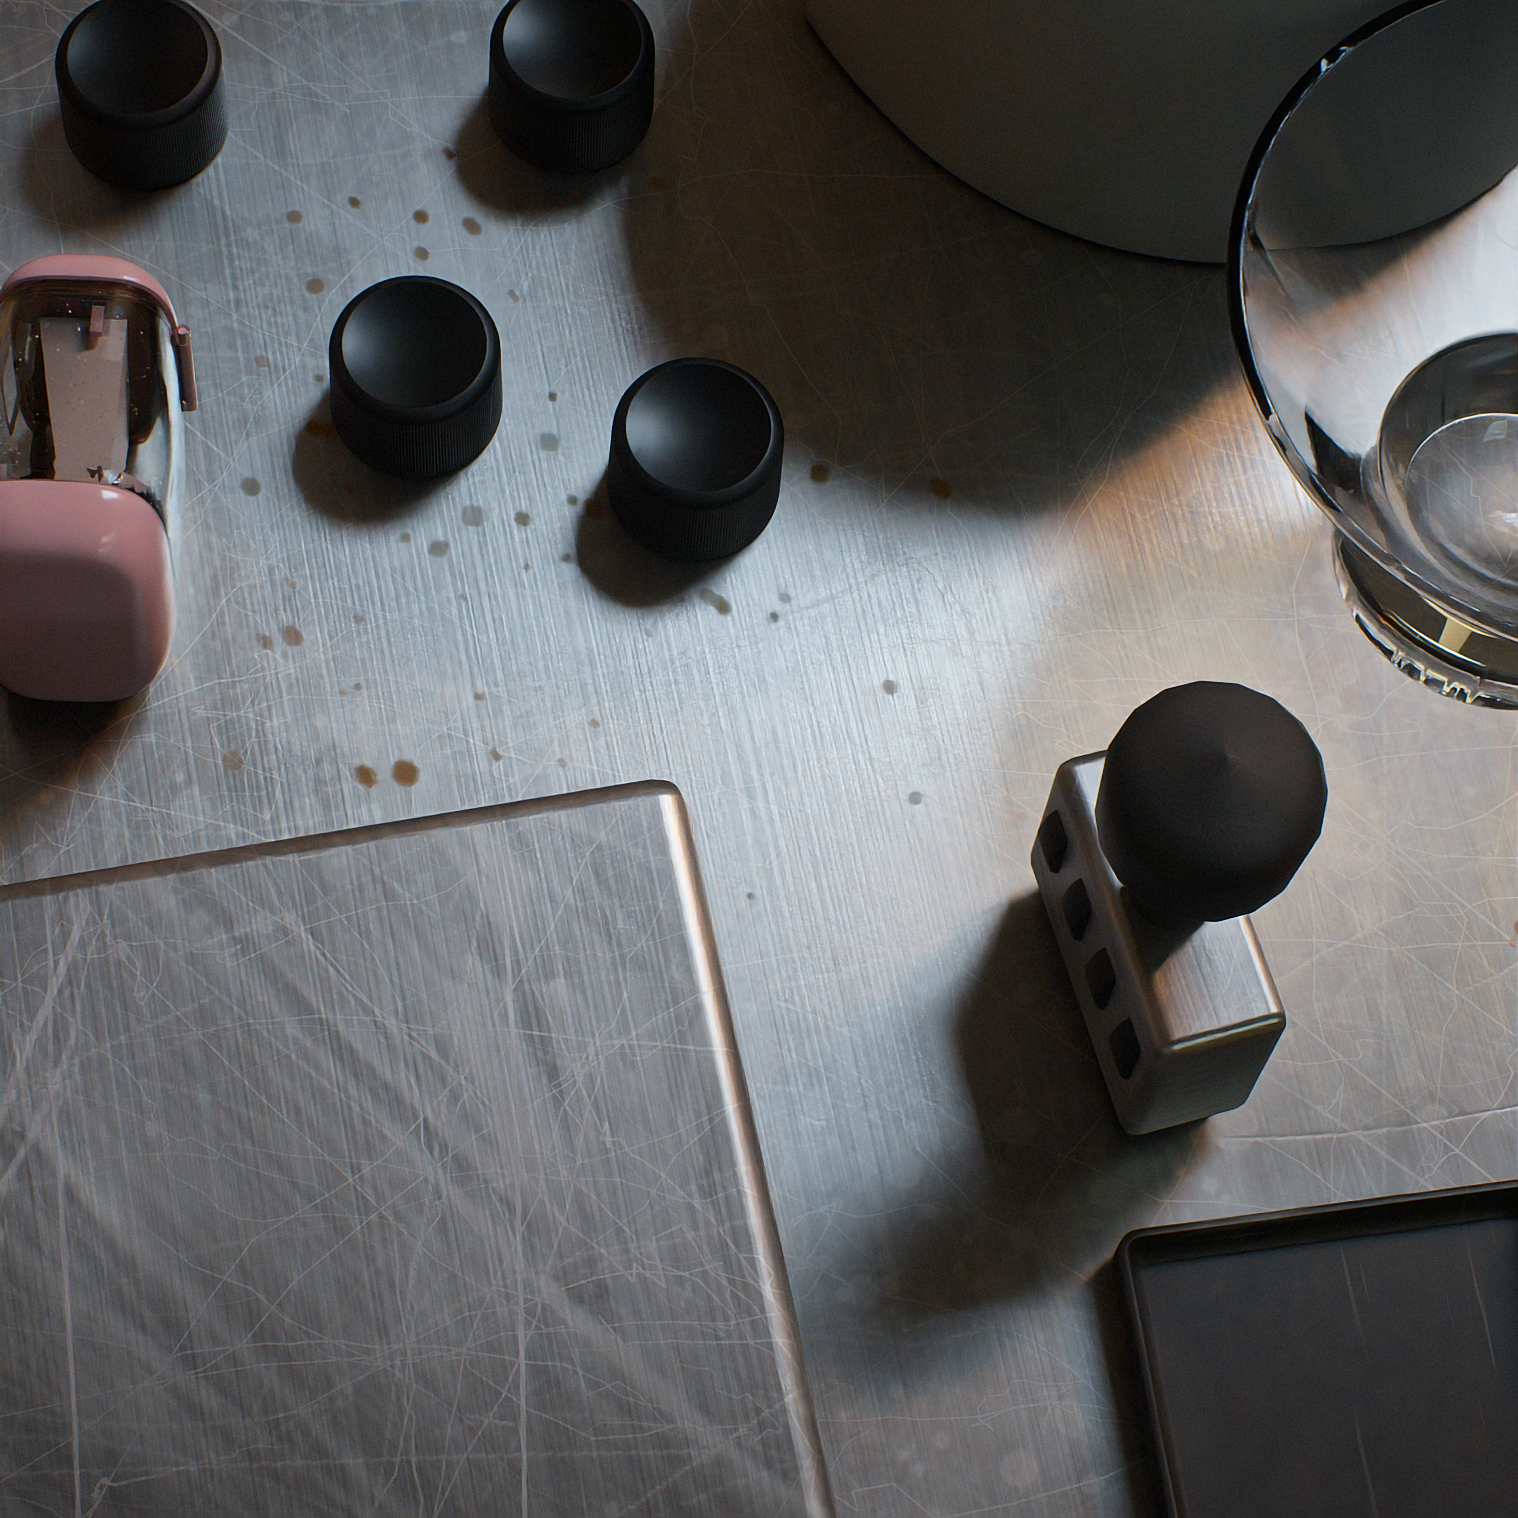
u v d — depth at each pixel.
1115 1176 0.631
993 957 0.645
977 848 0.652
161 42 0.685
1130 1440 0.613
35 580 0.613
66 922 0.567
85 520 0.608
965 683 0.664
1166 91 0.652
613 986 0.567
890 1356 0.616
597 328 0.688
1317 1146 0.635
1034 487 0.680
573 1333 0.546
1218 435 0.687
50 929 0.566
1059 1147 0.632
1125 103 0.659
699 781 0.654
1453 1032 0.644
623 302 0.691
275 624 0.662
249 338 0.684
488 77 0.708
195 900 0.569
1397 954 0.649
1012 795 0.657
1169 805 0.556
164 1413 0.538
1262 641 0.671
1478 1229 0.627
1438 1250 0.625
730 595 0.669
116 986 0.563
